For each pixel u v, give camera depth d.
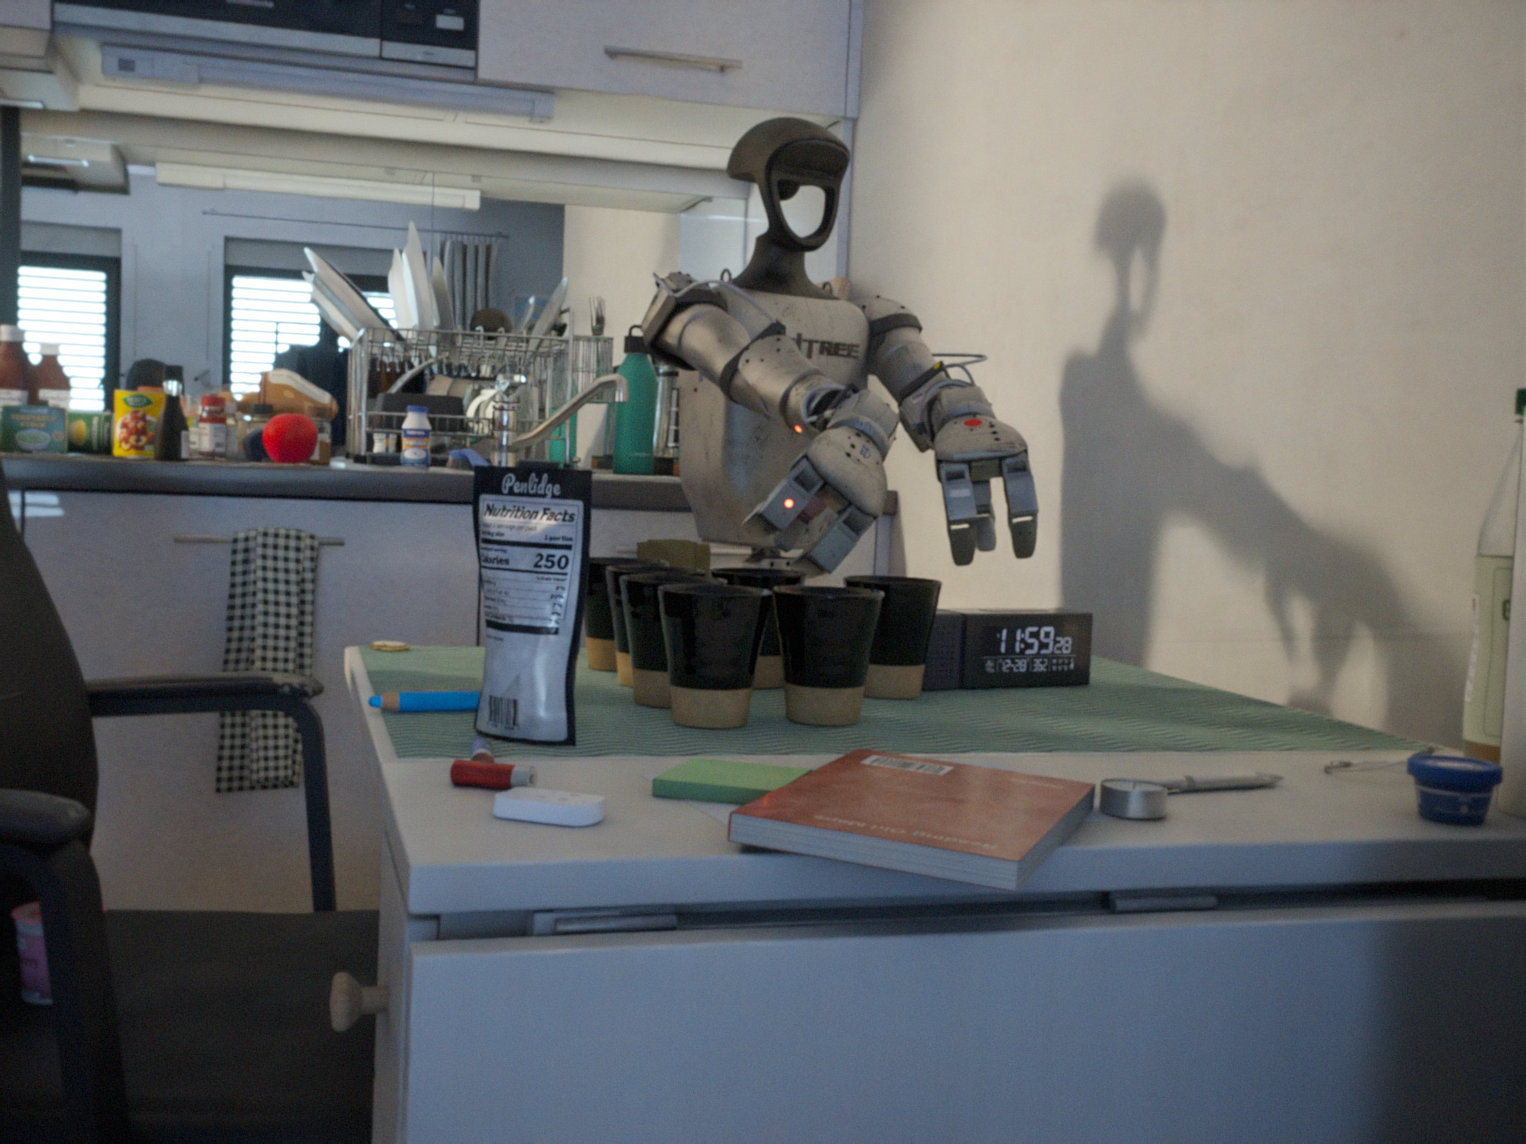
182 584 2.270
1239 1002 0.876
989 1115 0.841
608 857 0.815
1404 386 1.390
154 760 2.276
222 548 2.281
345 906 2.360
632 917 0.815
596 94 2.644
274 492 2.275
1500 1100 0.926
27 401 2.761
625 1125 0.789
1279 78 1.577
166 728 2.278
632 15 2.621
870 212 2.672
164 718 2.276
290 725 2.241
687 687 1.203
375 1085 1.005
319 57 2.518
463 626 2.377
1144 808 0.954
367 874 2.365
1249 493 1.606
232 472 2.258
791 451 1.838
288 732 2.238
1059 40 2.029
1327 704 1.480
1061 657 1.520
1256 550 1.593
